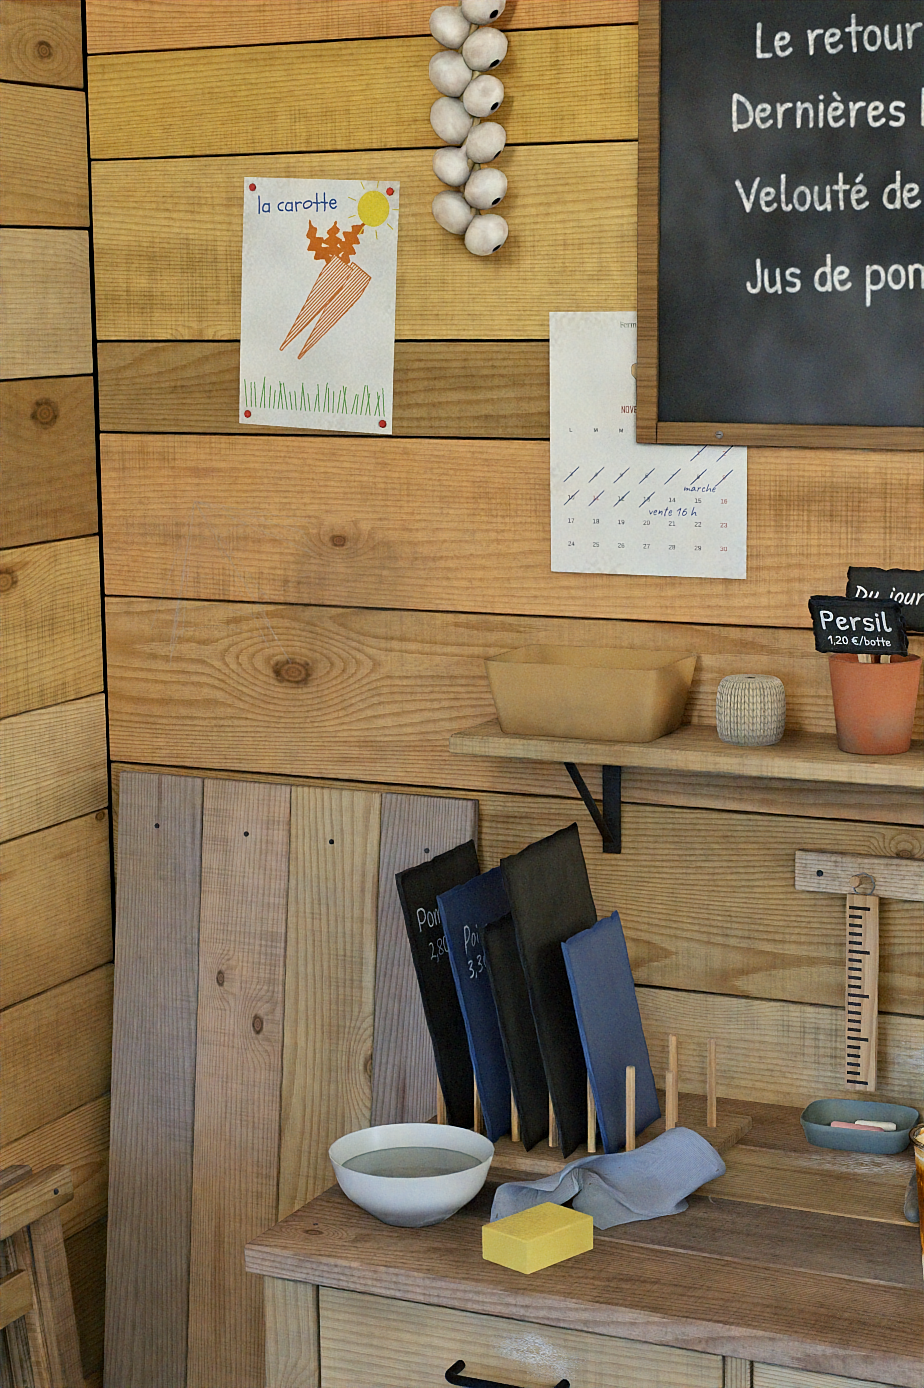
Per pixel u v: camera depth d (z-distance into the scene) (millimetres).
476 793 3098
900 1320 2355
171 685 3260
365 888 3130
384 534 3100
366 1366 2544
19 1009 3168
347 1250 2542
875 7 2743
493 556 3042
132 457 3237
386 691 3129
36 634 3159
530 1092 2799
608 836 3003
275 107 3079
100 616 3285
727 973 2992
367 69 3020
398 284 3044
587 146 2918
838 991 2936
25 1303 3086
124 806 3273
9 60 3043
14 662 3120
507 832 3088
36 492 3142
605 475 2959
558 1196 2609
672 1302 2403
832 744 2816
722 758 2767
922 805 2860
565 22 2908
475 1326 2484
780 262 2828
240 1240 3224
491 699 3069
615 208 2914
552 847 2848
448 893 2801
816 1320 2357
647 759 2804
